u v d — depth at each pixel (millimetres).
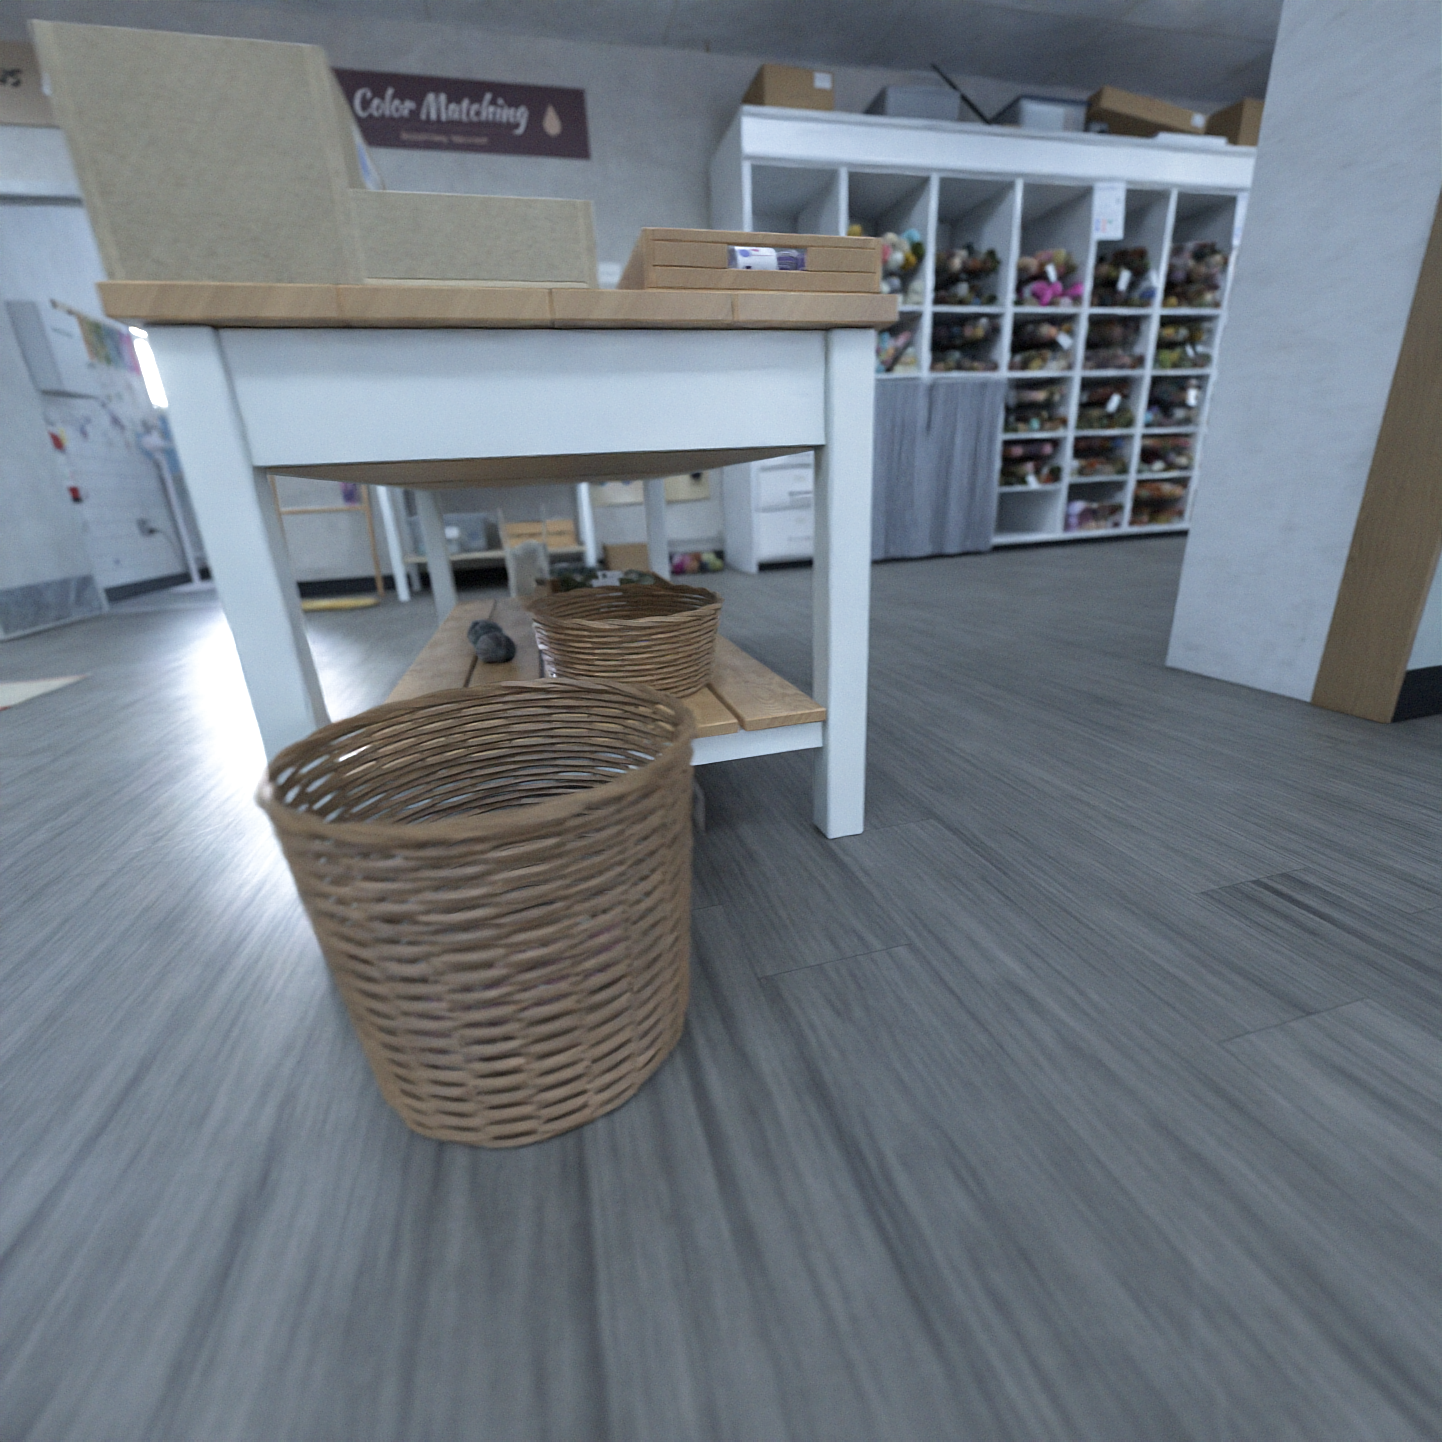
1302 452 1340
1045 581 3133
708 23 3489
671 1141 518
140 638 2907
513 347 675
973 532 4256
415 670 1210
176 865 973
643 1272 431
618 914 480
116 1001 702
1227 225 4186
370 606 3503
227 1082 594
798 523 3969
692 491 4395
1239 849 869
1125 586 2882
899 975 679
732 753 883
